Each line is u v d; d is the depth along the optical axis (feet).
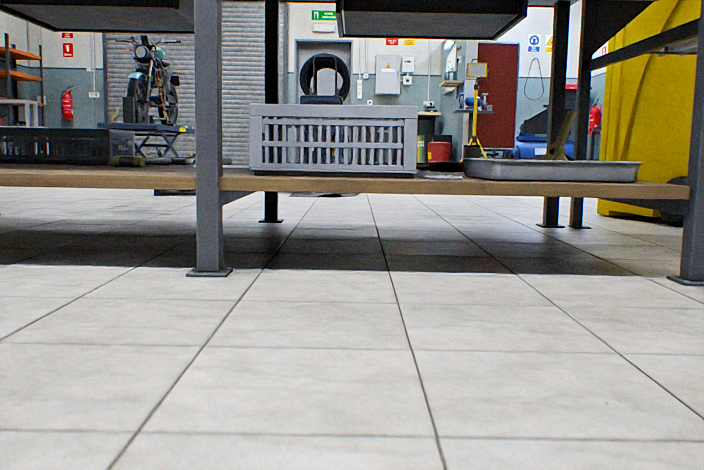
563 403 2.557
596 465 2.051
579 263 5.871
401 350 3.200
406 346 3.267
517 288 4.728
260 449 2.116
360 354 3.124
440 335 3.475
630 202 6.115
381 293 4.475
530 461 2.069
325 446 2.147
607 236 7.873
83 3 7.130
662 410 2.506
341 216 9.655
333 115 5.255
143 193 13.633
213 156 4.867
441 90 35.769
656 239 7.677
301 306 4.059
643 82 9.689
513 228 8.528
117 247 6.286
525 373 2.899
